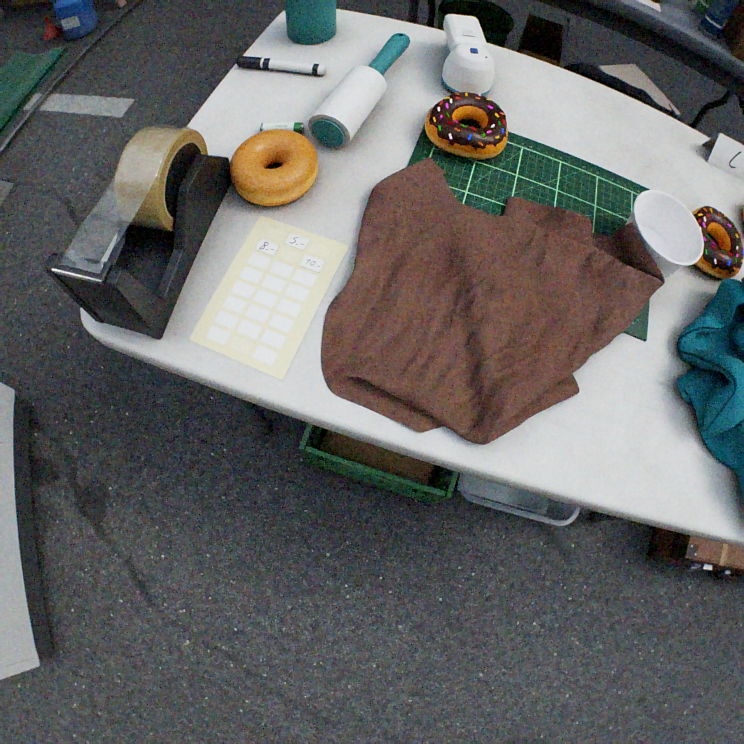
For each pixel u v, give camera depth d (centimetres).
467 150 51.5
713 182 56.6
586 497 42.5
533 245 48.1
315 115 50.1
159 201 41.0
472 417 43.5
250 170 47.9
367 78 51.8
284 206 51.3
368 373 43.8
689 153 58.1
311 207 51.3
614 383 46.1
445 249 49.1
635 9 73.7
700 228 48.8
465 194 52.2
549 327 47.0
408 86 58.3
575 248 48.1
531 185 53.2
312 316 47.2
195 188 43.9
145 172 39.5
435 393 43.9
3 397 100.0
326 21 57.7
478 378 44.2
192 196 43.9
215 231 50.1
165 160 39.5
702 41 72.1
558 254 48.3
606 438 44.3
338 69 59.1
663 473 43.2
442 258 49.1
